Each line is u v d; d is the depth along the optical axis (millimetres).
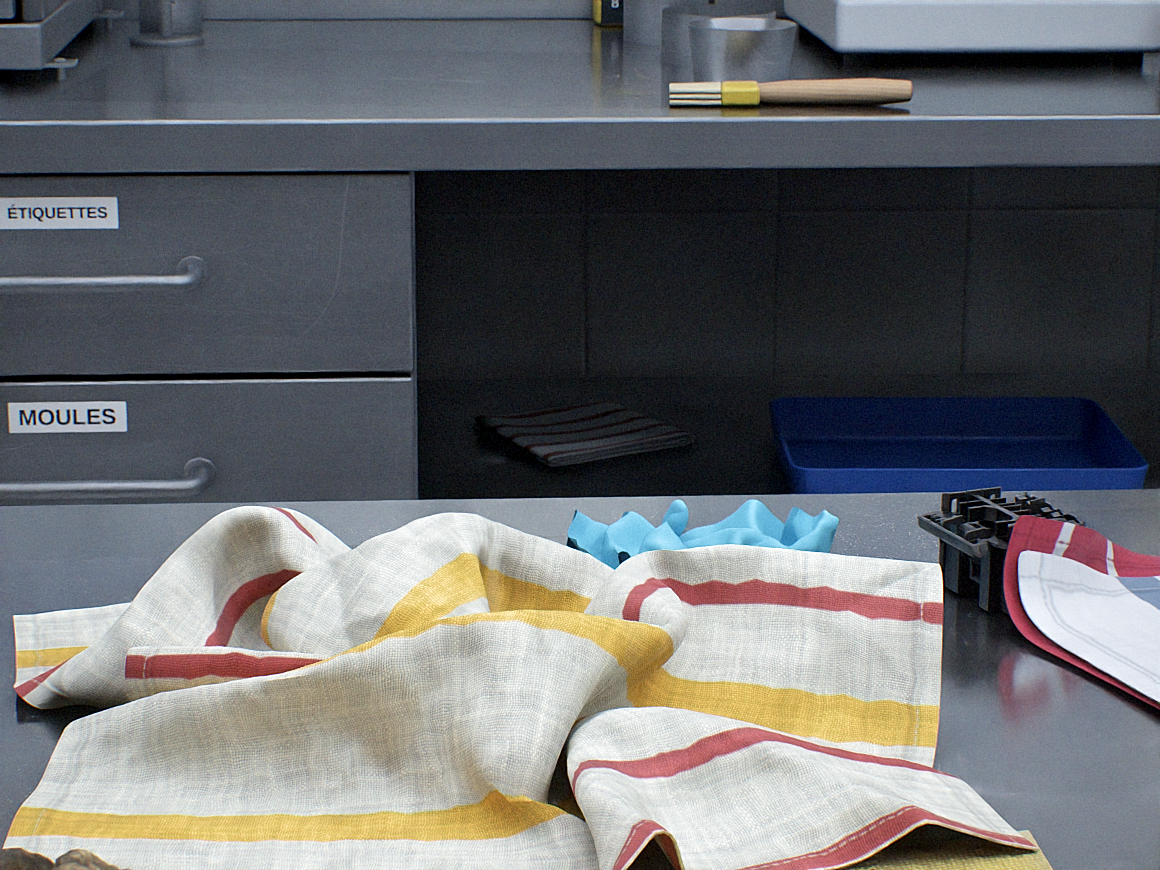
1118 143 2004
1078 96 2097
